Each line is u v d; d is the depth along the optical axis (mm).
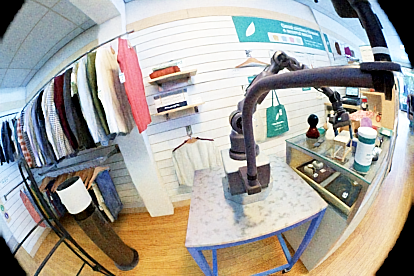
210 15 1152
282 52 402
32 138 635
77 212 593
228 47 1281
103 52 684
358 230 417
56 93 621
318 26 1235
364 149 233
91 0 500
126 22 1080
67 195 560
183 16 1128
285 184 533
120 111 889
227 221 441
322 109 1594
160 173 1530
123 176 1496
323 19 1215
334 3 52
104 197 1009
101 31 949
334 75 93
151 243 1117
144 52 1201
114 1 714
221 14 1157
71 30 801
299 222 342
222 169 822
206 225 444
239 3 1147
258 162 465
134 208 1611
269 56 1341
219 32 1228
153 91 1315
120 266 768
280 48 1324
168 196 1596
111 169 1454
